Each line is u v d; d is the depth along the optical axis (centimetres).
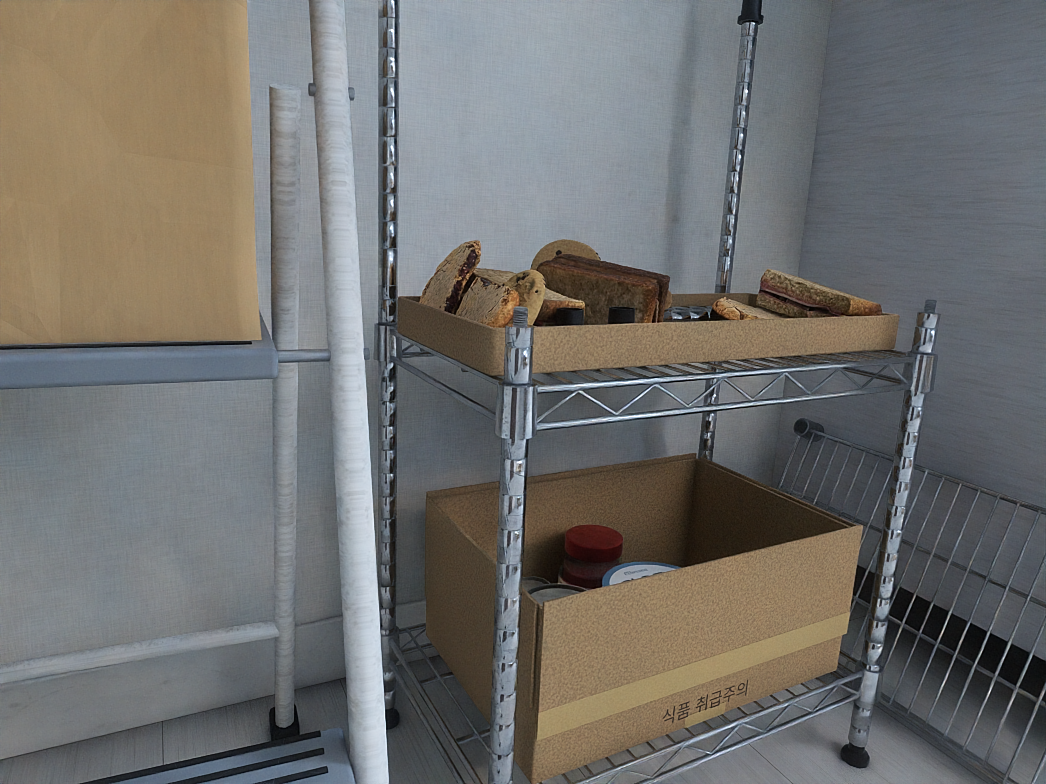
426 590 76.2
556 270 64.0
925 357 66.9
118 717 76.2
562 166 86.4
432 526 72.3
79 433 69.6
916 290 90.8
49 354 36.5
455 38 77.6
